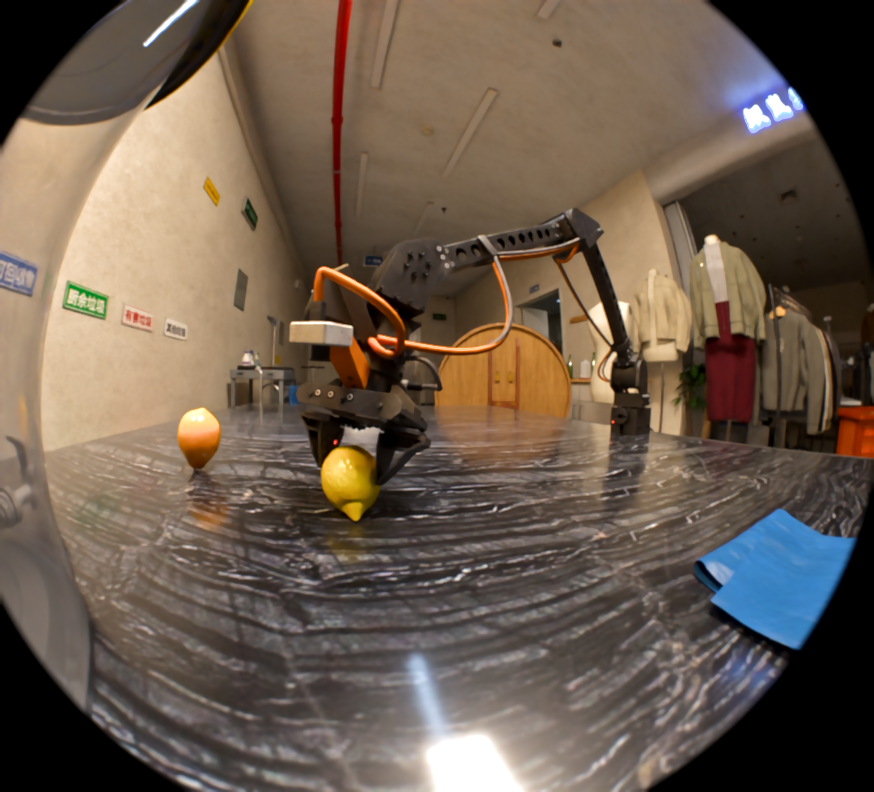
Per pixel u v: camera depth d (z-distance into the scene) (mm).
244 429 610
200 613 84
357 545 190
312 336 184
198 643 64
